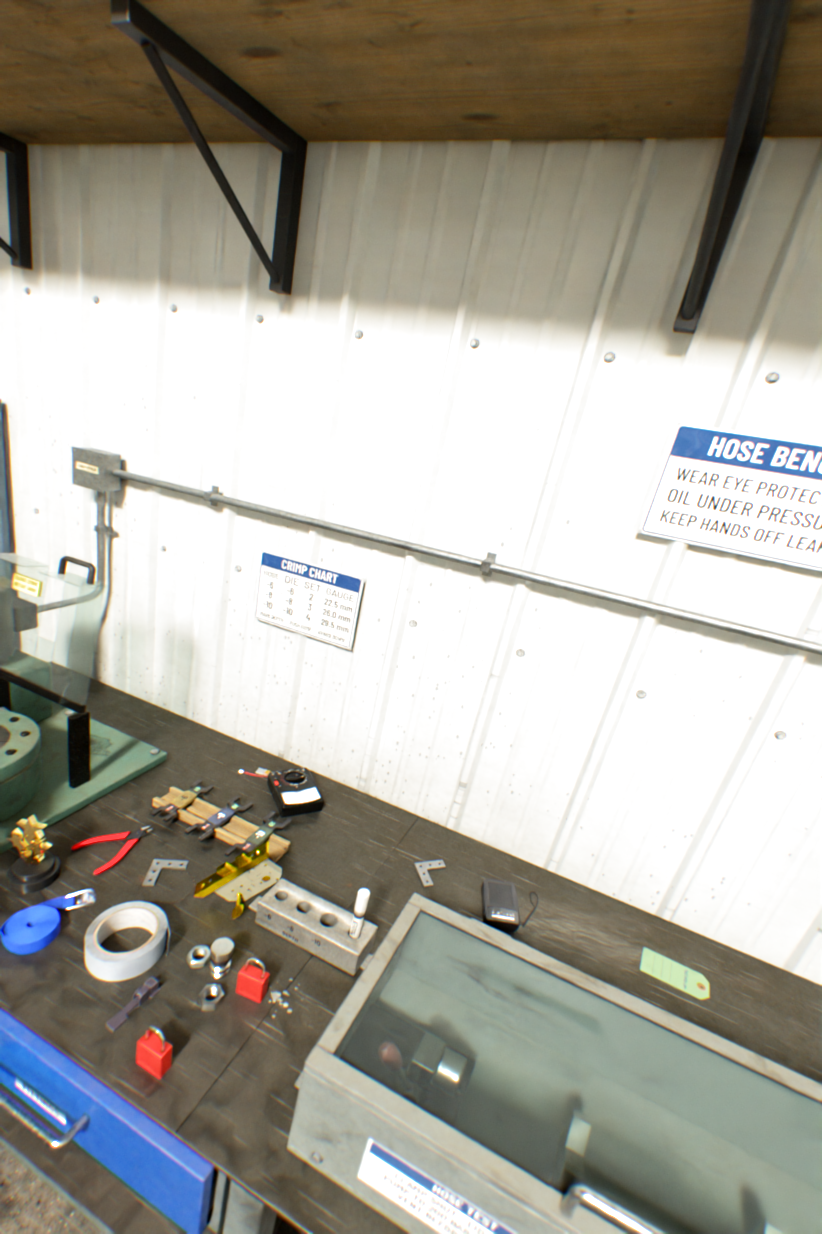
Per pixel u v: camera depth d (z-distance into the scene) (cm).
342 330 108.7
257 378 121.0
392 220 101.5
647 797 111.4
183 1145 71.2
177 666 154.6
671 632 101.4
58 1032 76.9
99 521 145.3
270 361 118.7
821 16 55.6
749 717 100.0
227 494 129.9
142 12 71.3
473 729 122.0
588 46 65.2
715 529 92.3
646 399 93.2
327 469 118.8
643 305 89.9
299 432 120.2
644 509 97.7
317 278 109.6
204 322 122.5
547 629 110.3
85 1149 79.9
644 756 109.0
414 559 116.1
